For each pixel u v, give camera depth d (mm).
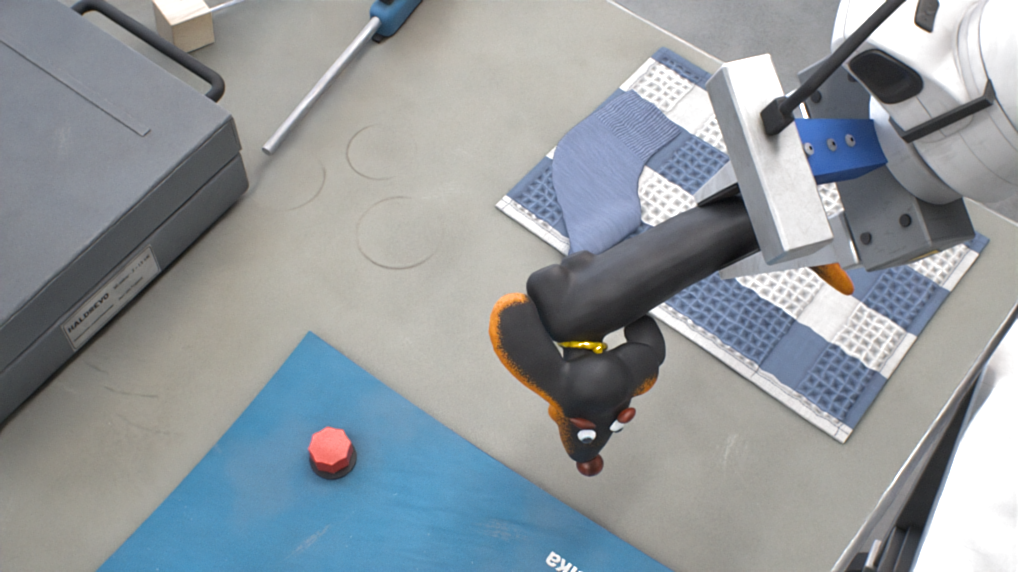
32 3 1077
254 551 942
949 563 1069
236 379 1021
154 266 1043
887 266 720
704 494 972
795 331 1035
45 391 1018
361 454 977
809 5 2141
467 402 1010
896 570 1449
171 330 1043
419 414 997
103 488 978
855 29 634
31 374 991
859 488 974
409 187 1108
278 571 935
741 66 645
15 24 1067
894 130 679
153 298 1057
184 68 1172
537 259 1072
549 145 1128
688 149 1121
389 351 1032
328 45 1184
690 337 1033
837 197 1097
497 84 1161
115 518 967
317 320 1046
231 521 953
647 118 1131
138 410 1009
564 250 1073
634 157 1114
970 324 1040
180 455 991
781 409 1005
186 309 1052
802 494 972
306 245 1081
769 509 966
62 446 995
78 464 988
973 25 642
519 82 1162
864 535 959
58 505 972
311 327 1043
